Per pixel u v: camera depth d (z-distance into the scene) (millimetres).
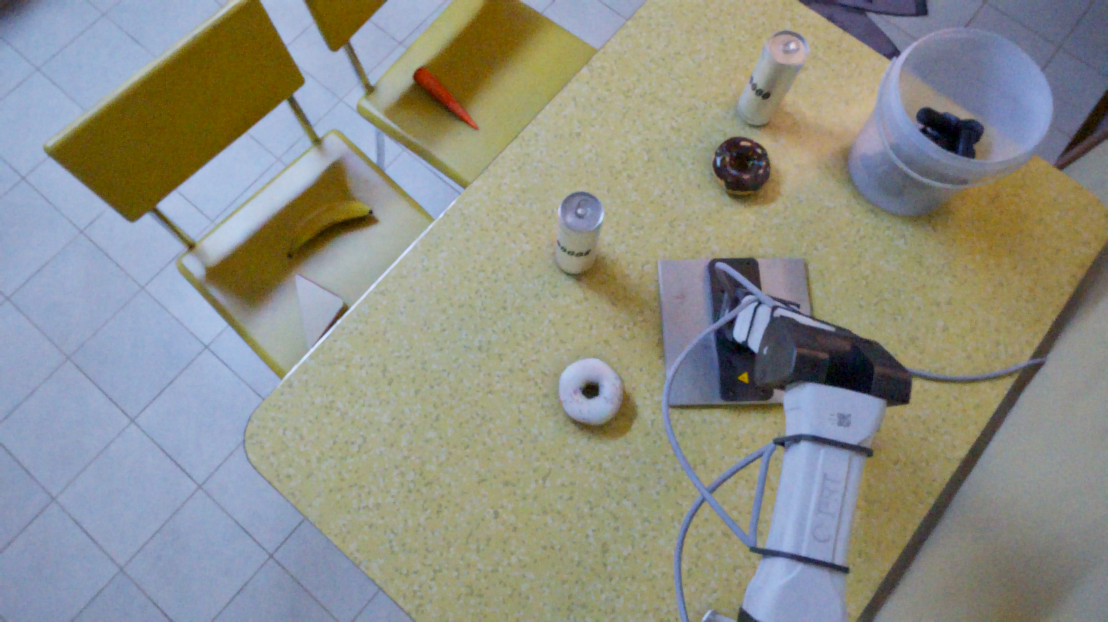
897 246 1087
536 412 1015
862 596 945
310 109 2003
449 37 1520
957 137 1030
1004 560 790
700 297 1055
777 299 838
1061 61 2050
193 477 1715
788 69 1006
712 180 1119
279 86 1282
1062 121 1995
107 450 1733
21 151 1965
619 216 1101
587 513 975
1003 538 821
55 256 1877
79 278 1859
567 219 935
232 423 1752
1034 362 1036
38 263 1871
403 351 1040
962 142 1017
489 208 1105
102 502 1699
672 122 1148
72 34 2073
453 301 1062
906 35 2075
